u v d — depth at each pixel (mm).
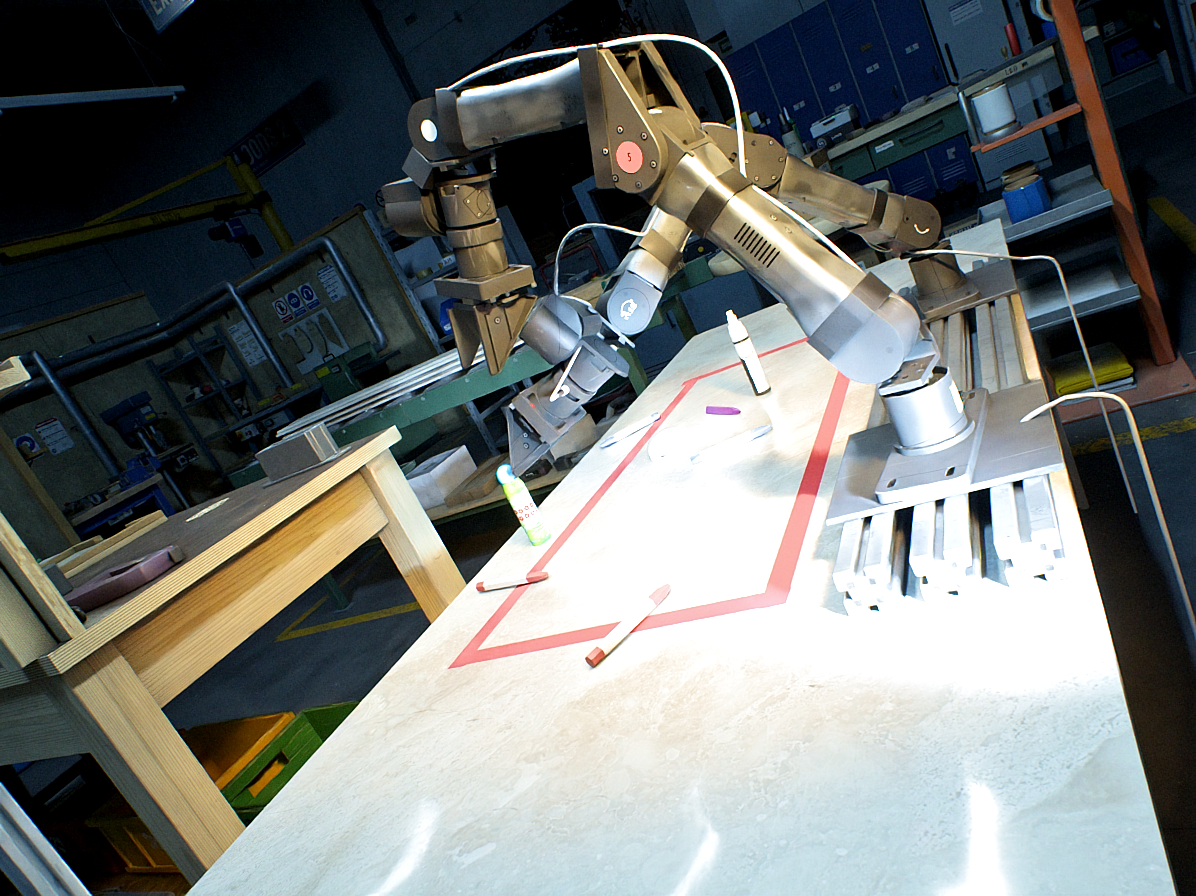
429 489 3539
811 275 696
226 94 12440
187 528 1507
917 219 1123
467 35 10564
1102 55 7778
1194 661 1366
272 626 4157
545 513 1259
